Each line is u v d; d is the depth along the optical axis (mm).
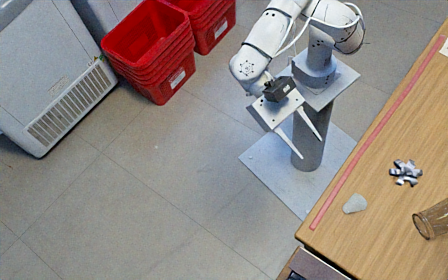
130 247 1993
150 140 2277
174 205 2067
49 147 2245
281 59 2425
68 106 2204
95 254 2002
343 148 2076
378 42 2384
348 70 1444
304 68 1383
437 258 998
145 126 2327
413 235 1030
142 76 2050
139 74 2038
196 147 2213
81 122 2404
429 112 1188
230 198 2043
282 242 1902
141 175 2177
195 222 2008
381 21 2455
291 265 807
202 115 2310
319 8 1003
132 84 2345
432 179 1092
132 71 2047
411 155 1132
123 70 2153
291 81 943
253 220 1971
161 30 2369
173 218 2034
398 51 2333
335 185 1118
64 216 2124
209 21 2281
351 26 1018
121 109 2410
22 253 2059
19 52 1818
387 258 1012
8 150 2377
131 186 2154
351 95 2236
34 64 1909
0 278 2013
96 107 2443
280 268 1847
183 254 1940
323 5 1000
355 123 2149
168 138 2266
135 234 2022
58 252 2034
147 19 2266
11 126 1985
